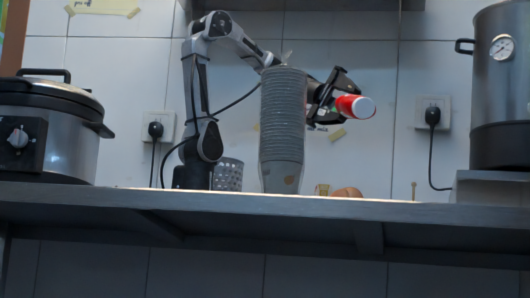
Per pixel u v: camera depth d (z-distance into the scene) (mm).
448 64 2239
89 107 2038
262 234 2154
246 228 2080
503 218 1544
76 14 2479
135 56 2416
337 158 2242
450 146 2192
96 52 2442
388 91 2253
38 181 1924
